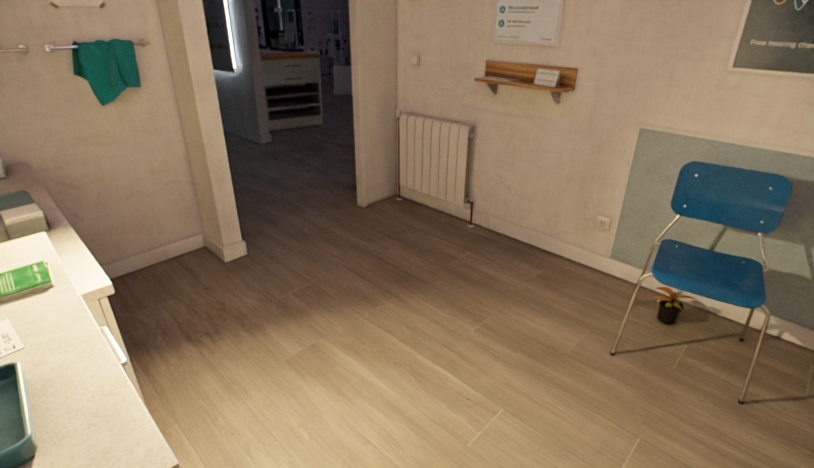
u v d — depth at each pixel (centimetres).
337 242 295.7
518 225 297.6
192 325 215.8
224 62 504.6
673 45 203.0
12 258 87.4
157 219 263.5
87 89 218.6
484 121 291.1
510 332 212.2
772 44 177.1
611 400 173.8
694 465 147.6
